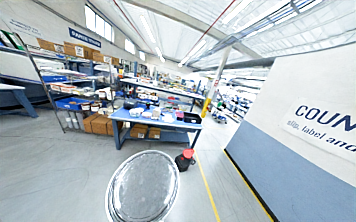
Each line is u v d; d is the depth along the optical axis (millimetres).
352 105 692
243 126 1917
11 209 677
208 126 3587
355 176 652
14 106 1560
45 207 700
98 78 1247
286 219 925
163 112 1803
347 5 1526
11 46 1327
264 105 1540
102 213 768
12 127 1247
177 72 12780
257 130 1592
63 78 1887
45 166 941
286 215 932
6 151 981
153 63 11630
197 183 1373
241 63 3946
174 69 12511
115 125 1282
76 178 950
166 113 1796
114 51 4596
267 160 1316
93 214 741
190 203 1086
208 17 2997
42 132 1308
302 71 1052
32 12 1601
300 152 956
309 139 897
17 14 1486
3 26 1405
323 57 878
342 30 1858
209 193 1260
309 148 887
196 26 2627
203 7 2594
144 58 10200
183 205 1047
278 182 1098
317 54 925
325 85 843
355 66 717
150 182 588
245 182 1559
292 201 915
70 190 835
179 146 2096
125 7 3415
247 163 1645
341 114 727
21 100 1313
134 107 1558
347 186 670
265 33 2718
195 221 913
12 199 713
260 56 3564
